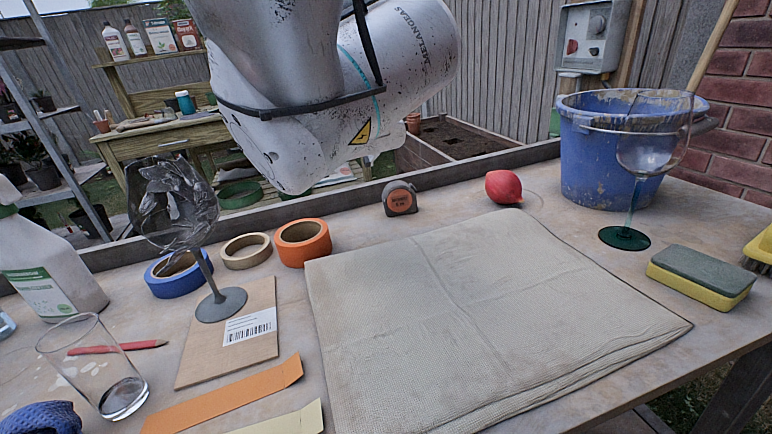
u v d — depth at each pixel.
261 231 0.727
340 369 0.392
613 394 0.337
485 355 0.386
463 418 0.329
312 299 0.494
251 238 0.674
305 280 0.559
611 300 0.435
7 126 1.593
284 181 0.251
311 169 0.251
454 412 0.333
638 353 0.367
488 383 0.356
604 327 0.399
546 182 0.771
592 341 0.385
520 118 1.909
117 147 1.785
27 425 0.321
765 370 0.560
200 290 0.569
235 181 2.837
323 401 0.368
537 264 0.510
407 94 0.284
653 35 1.146
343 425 0.335
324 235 0.593
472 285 0.495
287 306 0.509
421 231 0.650
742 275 0.412
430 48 0.281
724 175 1.029
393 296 0.492
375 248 0.587
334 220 0.731
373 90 0.248
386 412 0.342
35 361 0.469
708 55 0.864
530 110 1.816
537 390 0.345
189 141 1.880
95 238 2.143
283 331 0.465
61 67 1.952
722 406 0.642
